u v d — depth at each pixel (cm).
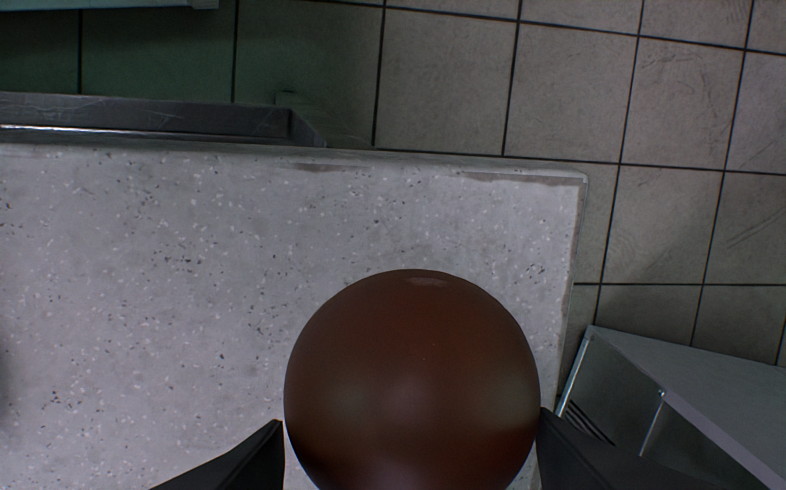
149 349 26.6
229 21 99.8
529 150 114.5
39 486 26.9
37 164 24.1
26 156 24.0
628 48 114.1
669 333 129.3
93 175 24.6
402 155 29.0
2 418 25.9
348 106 106.4
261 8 100.3
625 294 125.1
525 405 16.4
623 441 106.4
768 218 128.3
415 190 27.4
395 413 15.2
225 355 27.3
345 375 15.8
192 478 14.0
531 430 16.8
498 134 112.7
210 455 28.1
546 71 112.0
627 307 125.8
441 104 109.5
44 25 94.4
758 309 132.8
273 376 27.9
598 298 124.0
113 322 26.0
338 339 16.3
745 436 89.2
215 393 27.6
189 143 27.2
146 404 27.1
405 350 15.6
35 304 25.2
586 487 13.6
